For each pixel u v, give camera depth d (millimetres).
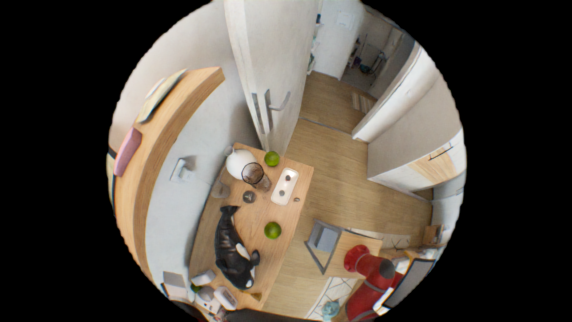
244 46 167
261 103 357
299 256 1082
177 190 297
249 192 457
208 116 353
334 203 1305
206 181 458
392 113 944
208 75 120
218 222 396
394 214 1242
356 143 1612
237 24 112
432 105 416
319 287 920
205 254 374
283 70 407
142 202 69
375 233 1157
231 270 300
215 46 212
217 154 488
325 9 753
